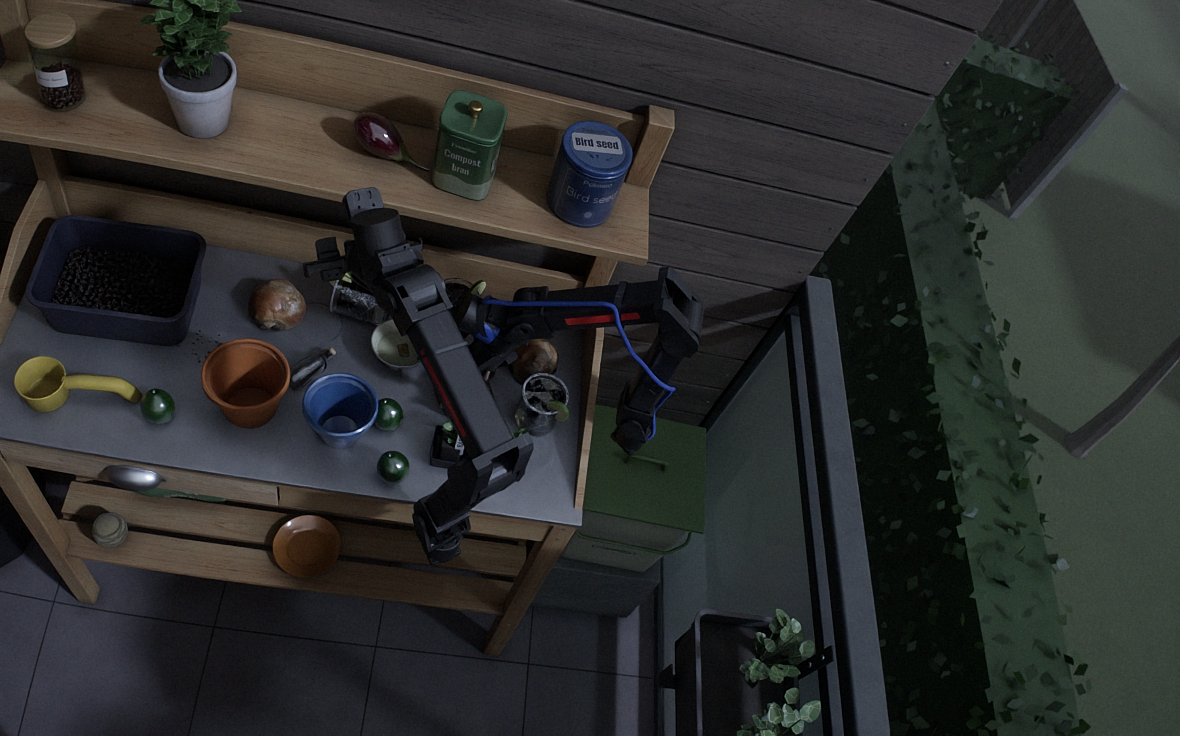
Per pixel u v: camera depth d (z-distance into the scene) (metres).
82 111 1.272
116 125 1.274
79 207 1.590
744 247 1.667
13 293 1.474
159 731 2.020
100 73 1.318
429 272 1.107
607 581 2.220
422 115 1.405
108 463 1.468
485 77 1.370
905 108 1.382
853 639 1.361
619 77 1.359
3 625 2.035
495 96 1.368
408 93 1.370
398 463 1.475
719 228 1.627
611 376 2.057
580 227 1.401
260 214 1.600
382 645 2.255
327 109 1.393
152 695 2.057
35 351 1.472
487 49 1.327
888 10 1.237
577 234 1.392
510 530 1.632
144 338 1.510
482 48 1.326
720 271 1.727
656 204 1.582
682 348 1.358
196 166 1.278
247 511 2.023
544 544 1.671
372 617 2.285
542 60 1.339
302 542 2.013
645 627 2.458
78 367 1.479
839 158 1.475
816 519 1.578
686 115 1.414
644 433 1.618
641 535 1.997
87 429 1.429
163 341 1.519
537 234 1.371
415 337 1.103
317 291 1.678
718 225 1.620
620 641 2.419
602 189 1.333
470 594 2.054
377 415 1.523
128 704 2.031
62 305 1.414
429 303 1.106
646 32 1.290
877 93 1.361
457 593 2.048
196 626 2.164
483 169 1.316
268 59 1.325
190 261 1.595
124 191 1.554
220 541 2.286
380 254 1.107
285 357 1.589
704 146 1.466
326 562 1.995
